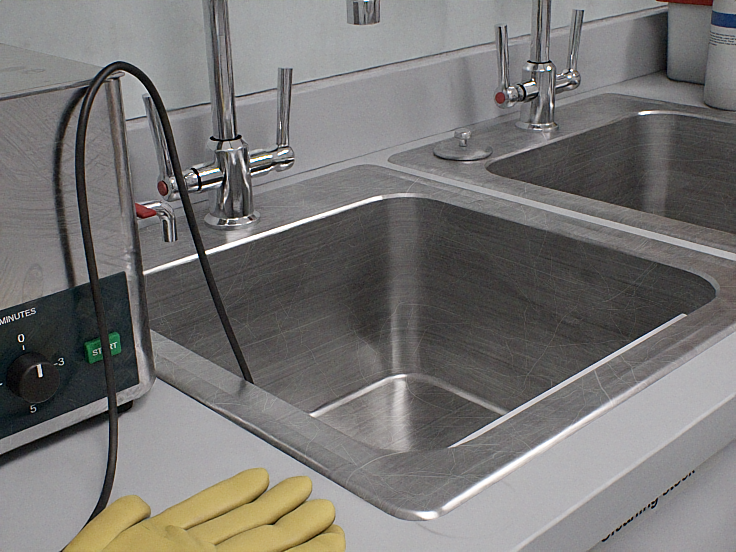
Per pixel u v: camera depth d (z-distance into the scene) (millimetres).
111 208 590
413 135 1238
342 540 501
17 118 537
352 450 600
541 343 978
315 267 1000
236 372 959
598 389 659
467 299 1036
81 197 557
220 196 951
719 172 1312
